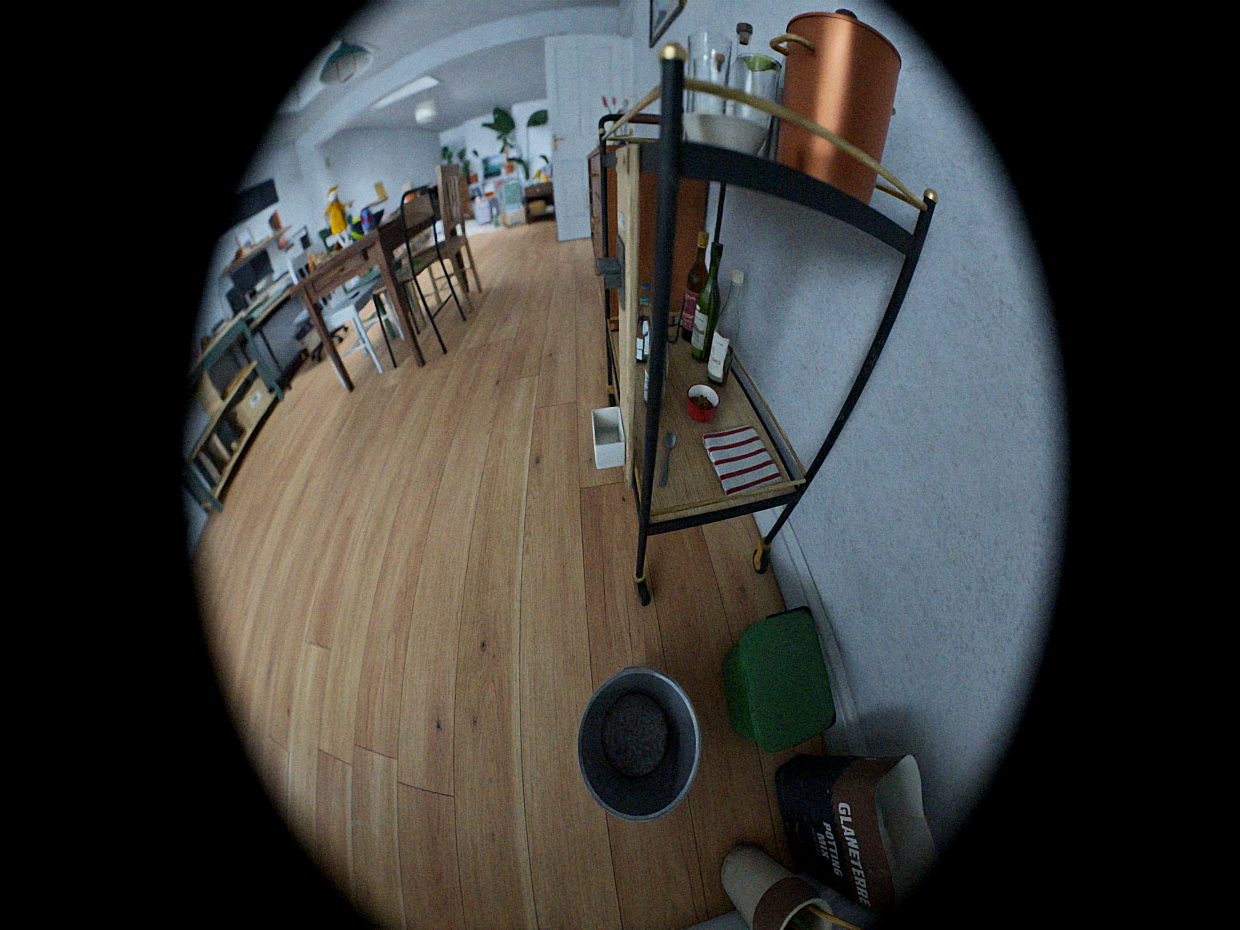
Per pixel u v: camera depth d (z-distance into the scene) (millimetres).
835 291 437
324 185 1583
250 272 931
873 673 374
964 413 209
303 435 1118
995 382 151
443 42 1230
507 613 684
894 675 321
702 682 594
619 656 635
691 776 347
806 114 179
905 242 199
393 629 614
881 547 386
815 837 266
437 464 979
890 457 361
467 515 854
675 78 121
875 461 397
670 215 188
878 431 385
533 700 565
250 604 478
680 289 1127
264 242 977
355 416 1185
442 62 1382
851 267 382
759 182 176
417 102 2299
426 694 533
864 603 422
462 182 5419
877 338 303
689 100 819
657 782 414
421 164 4118
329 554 711
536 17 1363
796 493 550
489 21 1246
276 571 609
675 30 714
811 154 201
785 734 365
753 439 632
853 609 452
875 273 331
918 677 265
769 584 728
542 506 882
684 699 422
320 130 1101
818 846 252
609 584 742
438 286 2356
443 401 1208
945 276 200
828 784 283
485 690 566
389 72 1170
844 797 235
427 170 4416
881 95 114
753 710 400
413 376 1364
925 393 276
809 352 551
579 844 384
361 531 786
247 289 938
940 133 119
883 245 298
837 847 211
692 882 328
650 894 317
